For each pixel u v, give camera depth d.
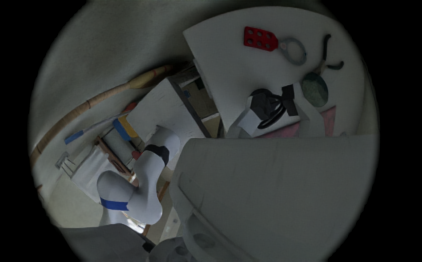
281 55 0.115
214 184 0.058
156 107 0.413
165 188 2.505
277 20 0.075
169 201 2.147
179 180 0.099
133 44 0.135
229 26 0.110
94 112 0.322
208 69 0.165
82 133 0.269
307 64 0.102
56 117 0.070
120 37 0.088
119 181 0.233
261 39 0.105
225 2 0.091
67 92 0.073
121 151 1.697
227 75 0.165
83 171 0.361
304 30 0.061
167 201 2.163
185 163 0.102
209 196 0.059
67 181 0.510
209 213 0.051
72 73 0.056
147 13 0.070
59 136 0.120
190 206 0.063
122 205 0.199
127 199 0.216
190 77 0.511
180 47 0.296
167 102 0.389
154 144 0.401
